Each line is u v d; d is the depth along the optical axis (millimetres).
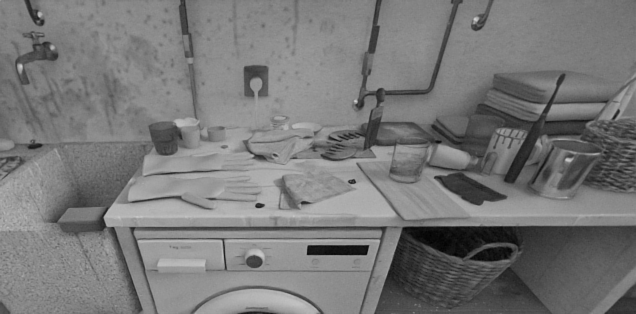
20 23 1030
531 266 1128
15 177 1023
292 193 766
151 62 1088
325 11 988
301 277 847
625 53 1034
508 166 831
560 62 1054
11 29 1041
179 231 765
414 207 723
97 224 755
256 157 974
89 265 854
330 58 1066
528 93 891
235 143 1071
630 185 745
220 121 1203
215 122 1206
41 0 992
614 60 1046
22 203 1050
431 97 1131
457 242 1237
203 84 1126
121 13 1006
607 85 848
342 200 760
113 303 954
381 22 1001
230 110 1177
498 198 738
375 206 736
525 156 762
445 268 942
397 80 1101
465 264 898
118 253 847
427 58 1058
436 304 1076
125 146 1235
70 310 981
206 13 1000
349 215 710
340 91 1127
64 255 833
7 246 818
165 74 1110
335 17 997
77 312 987
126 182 1325
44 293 933
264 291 861
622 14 972
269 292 860
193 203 765
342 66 1079
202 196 768
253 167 918
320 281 854
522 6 967
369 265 809
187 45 1005
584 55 1040
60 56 1085
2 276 891
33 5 1000
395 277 1164
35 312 993
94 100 1169
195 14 1002
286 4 980
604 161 791
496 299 1097
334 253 787
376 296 904
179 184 790
